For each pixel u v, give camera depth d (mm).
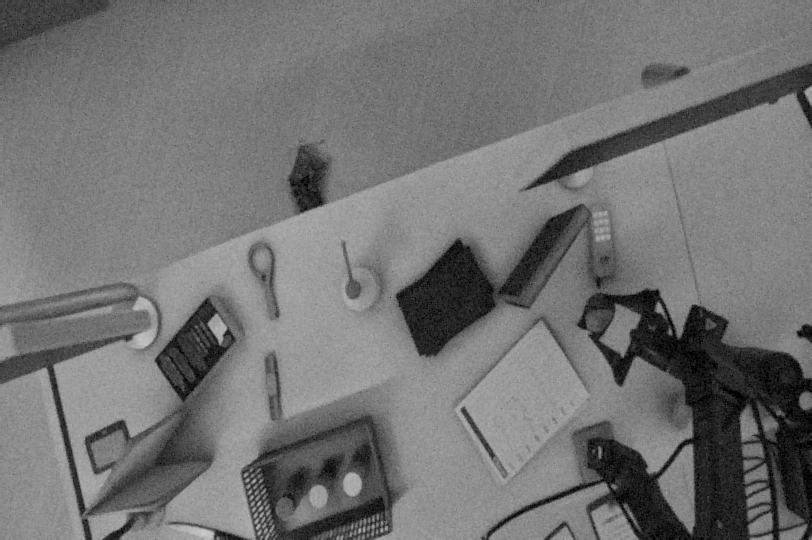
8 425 2058
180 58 2058
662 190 1008
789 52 448
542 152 517
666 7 2058
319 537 991
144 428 1008
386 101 2058
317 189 1976
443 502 1008
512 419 996
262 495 982
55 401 1012
